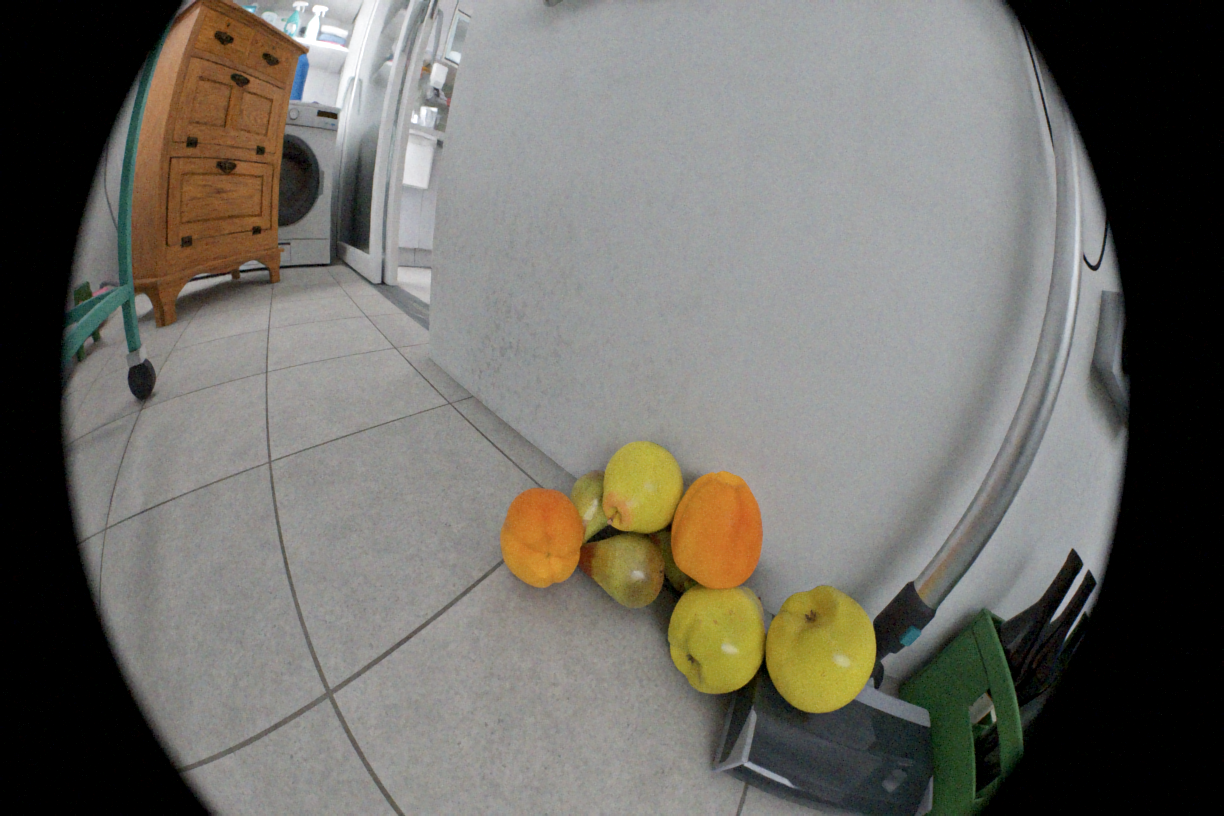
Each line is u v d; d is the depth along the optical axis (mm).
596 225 307
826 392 211
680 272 266
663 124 238
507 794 107
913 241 143
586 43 254
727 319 250
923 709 102
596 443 373
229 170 414
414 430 395
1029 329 79
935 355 149
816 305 203
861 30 106
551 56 284
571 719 162
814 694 116
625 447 282
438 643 182
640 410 324
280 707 81
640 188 268
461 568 246
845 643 119
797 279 208
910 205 137
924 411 160
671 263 269
